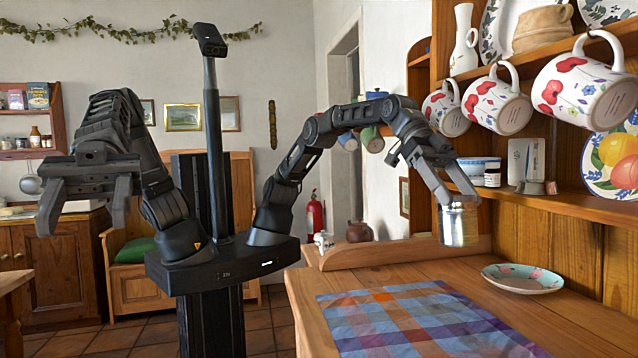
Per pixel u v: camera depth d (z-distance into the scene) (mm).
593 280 702
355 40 2488
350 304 719
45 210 384
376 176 1937
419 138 733
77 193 473
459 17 864
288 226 1274
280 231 1249
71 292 2696
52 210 390
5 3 2861
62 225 2637
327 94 2930
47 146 2857
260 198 3372
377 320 653
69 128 3016
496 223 967
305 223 3477
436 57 920
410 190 1162
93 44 3001
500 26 882
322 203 3430
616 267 657
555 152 775
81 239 2669
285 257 1228
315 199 3284
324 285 822
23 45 2907
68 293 2692
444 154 737
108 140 538
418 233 1160
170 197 1035
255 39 3247
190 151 3172
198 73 3177
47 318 2669
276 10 3263
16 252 2594
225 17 3183
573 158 729
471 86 698
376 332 613
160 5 3075
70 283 2689
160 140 3160
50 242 2641
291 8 3287
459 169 745
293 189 1287
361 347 570
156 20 3078
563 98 496
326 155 3137
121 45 3042
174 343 2482
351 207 3012
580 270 728
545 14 621
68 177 473
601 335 584
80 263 2685
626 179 600
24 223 2562
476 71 765
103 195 486
